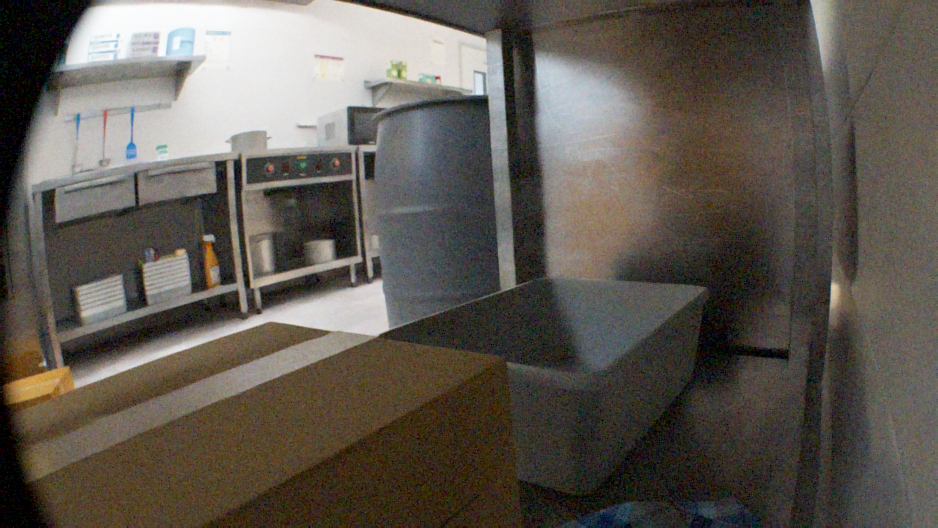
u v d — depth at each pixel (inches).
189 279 79.61
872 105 16.80
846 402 26.48
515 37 36.37
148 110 80.06
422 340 24.83
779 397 25.27
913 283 11.35
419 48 157.87
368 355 11.68
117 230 78.81
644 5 29.78
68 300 68.09
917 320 10.66
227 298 108.67
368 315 85.57
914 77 9.02
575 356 33.91
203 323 87.77
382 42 142.74
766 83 27.97
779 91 27.67
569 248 38.64
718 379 28.74
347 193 111.73
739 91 29.10
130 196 61.88
